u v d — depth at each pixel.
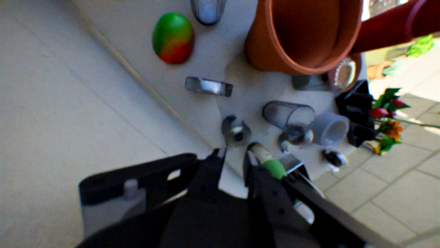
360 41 0.139
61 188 0.057
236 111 0.270
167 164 0.059
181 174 0.071
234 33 0.211
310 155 0.358
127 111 0.157
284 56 0.115
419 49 0.883
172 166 0.058
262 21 0.109
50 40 0.109
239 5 0.194
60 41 0.121
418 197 0.478
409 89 0.839
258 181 0.052
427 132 0.604
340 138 0.290
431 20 0.086
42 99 0.073
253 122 0.286
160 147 0.169
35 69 0.078
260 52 0.153
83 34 0.168
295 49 0.196
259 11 0.110
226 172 0.325
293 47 0.200
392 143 0.257
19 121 0.056
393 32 0.106
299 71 0.124
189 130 0.302
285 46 0.217
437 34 1.007
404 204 0.492
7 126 0.051
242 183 0.379
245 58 0.230
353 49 0.154
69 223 0.052
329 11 0.131
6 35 0.073
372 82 1.172
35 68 0.078
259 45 0.143
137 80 0.237
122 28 0.184
